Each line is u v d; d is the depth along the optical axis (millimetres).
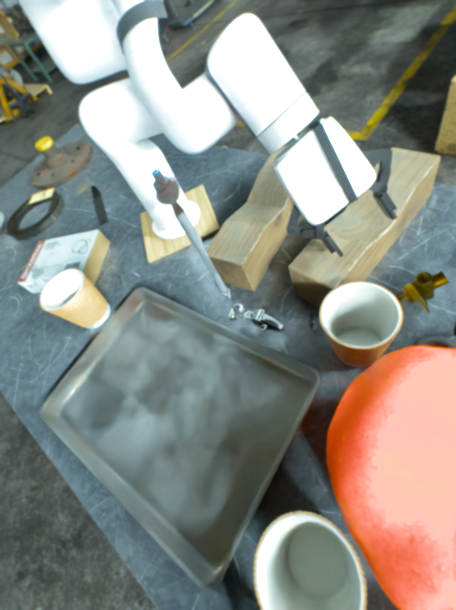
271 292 614
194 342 603
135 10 341
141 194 678
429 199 623
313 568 381
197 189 845
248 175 830
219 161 903
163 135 2933
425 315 506
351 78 2522
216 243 601
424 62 2348
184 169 934
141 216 854
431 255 558
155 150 641
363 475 265
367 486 263
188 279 695
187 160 956
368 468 263
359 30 2906
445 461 242
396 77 2352
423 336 489
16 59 5949
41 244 852
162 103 380
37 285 795
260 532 417
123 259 796
